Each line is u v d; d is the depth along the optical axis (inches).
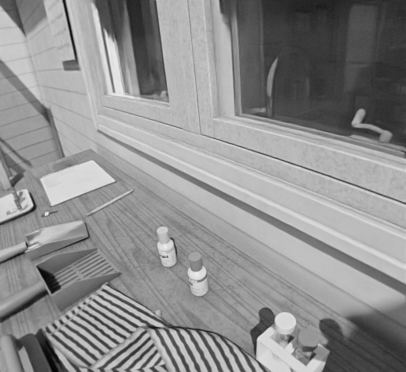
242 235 24.13
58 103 64.73
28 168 86.98
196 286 18.60
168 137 27.64
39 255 23.87
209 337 15.35
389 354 13.81
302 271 19.80
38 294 18.83
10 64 73.08
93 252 23.98
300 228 17.46
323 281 18.45
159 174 32.66
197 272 18.27
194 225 26.47
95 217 29.12
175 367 14.35
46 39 53.53
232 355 14.33
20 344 14.49
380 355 13.84
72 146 68.56
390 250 13.21
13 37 71.02
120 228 27.03
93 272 21.95
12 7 68.18
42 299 19.60
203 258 22.49
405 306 13.95
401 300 14.04
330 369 13.63
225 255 22.56
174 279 20.75
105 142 44.67
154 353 15.31
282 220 18.50
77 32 36.06
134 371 14.49
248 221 22.71
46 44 54.97
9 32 69.94
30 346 14.64
